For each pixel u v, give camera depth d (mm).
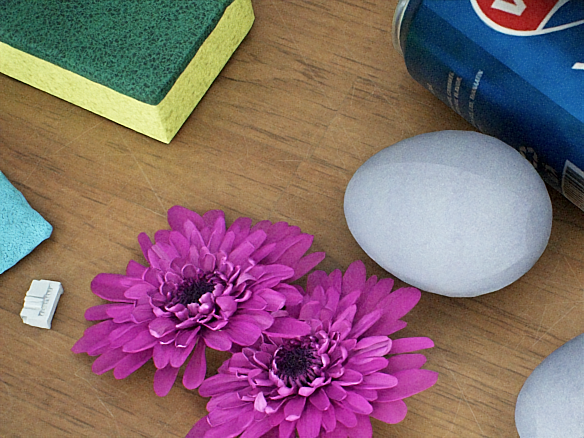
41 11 631
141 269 599
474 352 583
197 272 583
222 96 647
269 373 558
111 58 618
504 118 586
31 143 637
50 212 620
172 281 584
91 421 573
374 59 655
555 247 605
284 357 567
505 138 593
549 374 519
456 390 575
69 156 633
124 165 630
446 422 569
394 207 558
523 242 554
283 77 651
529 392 520
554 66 572
